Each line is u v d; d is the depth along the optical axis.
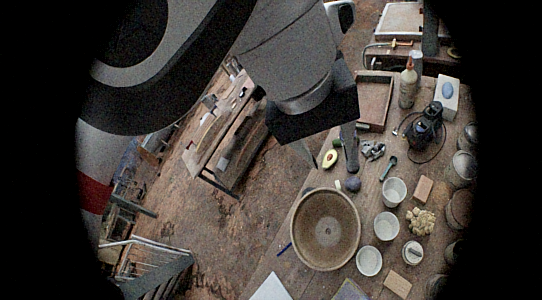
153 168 5.714
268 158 2.268
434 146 0.526
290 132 0.181
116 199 2.666
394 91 0.757
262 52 0.096
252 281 0.688
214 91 5.541
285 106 0.146
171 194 3.522
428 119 0.462
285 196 1.815
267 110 0.180
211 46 0.056
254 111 2.657
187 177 3.419
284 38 0.088
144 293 1.024
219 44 0.060
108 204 3.655
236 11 0.056
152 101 0.050
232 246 1.857
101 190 0.106
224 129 1.708
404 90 0.607
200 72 0.061
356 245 0.449
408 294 0.368
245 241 1.797
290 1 0.076
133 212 4.504
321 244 0.611
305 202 0.649
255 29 0.084
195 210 2.640
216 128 1.799
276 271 0.658
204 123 2.106
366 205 0.597
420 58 0.560
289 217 0.760
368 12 2.848
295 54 0.097
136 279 1.073
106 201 0.115
